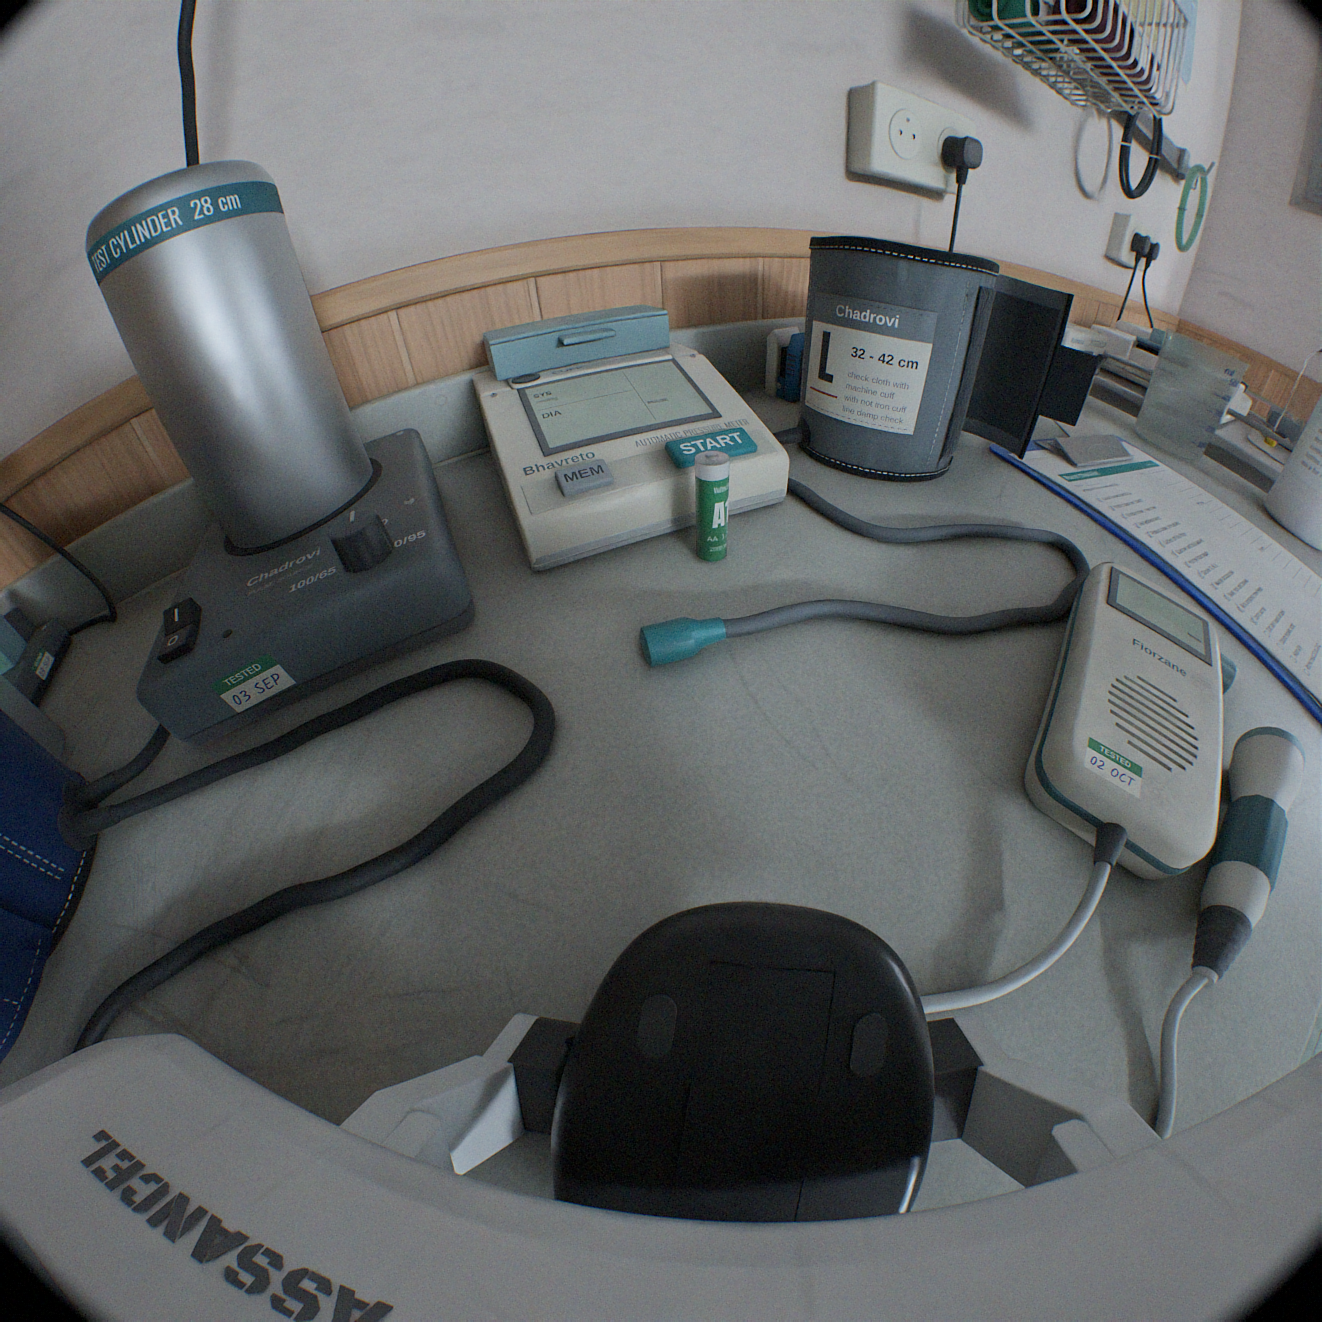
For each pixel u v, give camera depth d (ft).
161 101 0.311
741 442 0.725
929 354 0.669
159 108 0.318
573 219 0.875
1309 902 0.231
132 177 0.373
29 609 0.624
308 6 0.329
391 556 0.541
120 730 0.515
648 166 0.845
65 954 0.266
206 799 0.440
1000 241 1.354
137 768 0.441
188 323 0.367
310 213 0.621
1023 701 0.488
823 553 0.705
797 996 0.191
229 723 0.487
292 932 0.343
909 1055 0.168
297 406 0.533
